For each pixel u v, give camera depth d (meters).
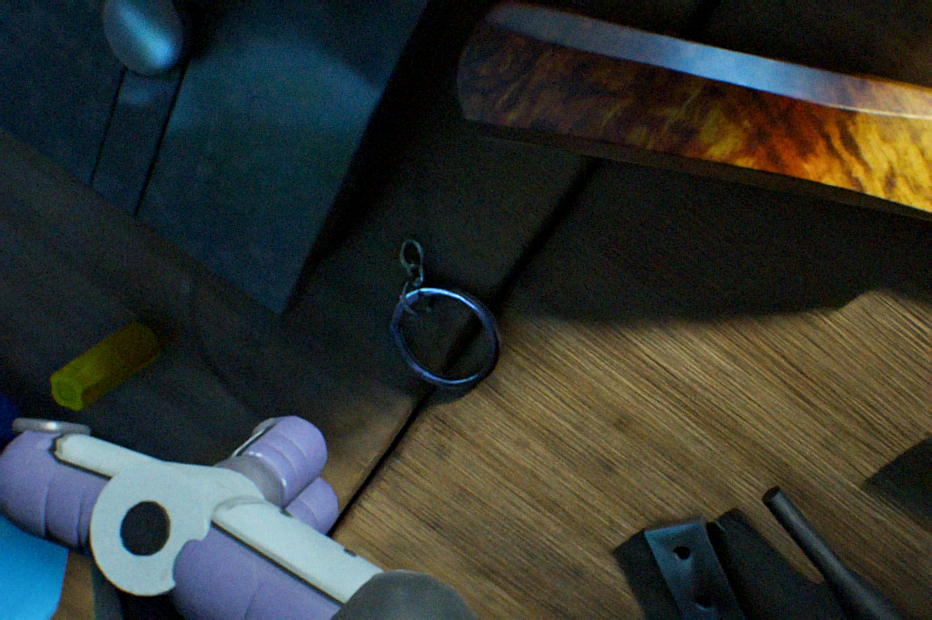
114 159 0.241
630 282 0.268
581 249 0.267
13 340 0.338
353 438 0.317
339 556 0.131
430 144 0.264
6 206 0.311
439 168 0.266
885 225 0.243
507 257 0.274
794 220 0.248
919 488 0.274
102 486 0.133
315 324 0.301
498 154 0.260
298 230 0.237
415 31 0.208
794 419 0.274
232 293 0.303
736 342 0.268
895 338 0.256
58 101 0.238
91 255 0.311
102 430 0.346
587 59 0.219
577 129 0.227
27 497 0.134
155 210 0.245
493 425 0.301
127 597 0.143
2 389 0.351
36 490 0.134
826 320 0.258
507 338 0.285
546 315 0.279
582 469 0.300
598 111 0.224
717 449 0.285
